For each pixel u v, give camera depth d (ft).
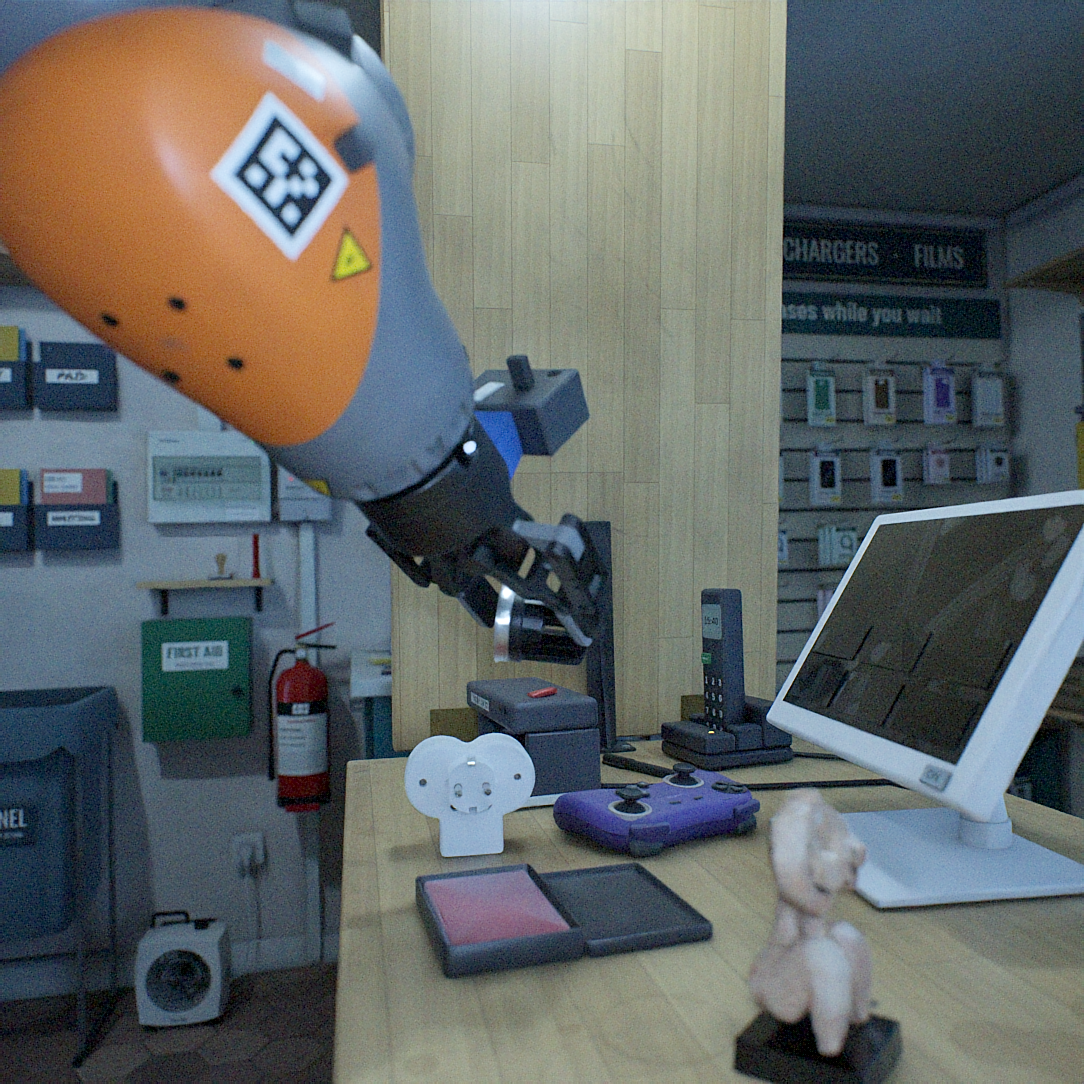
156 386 8.666
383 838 2.239
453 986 1.434
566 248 3.249
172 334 1.040
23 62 0.925
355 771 3.001
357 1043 1.269
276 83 0.977
